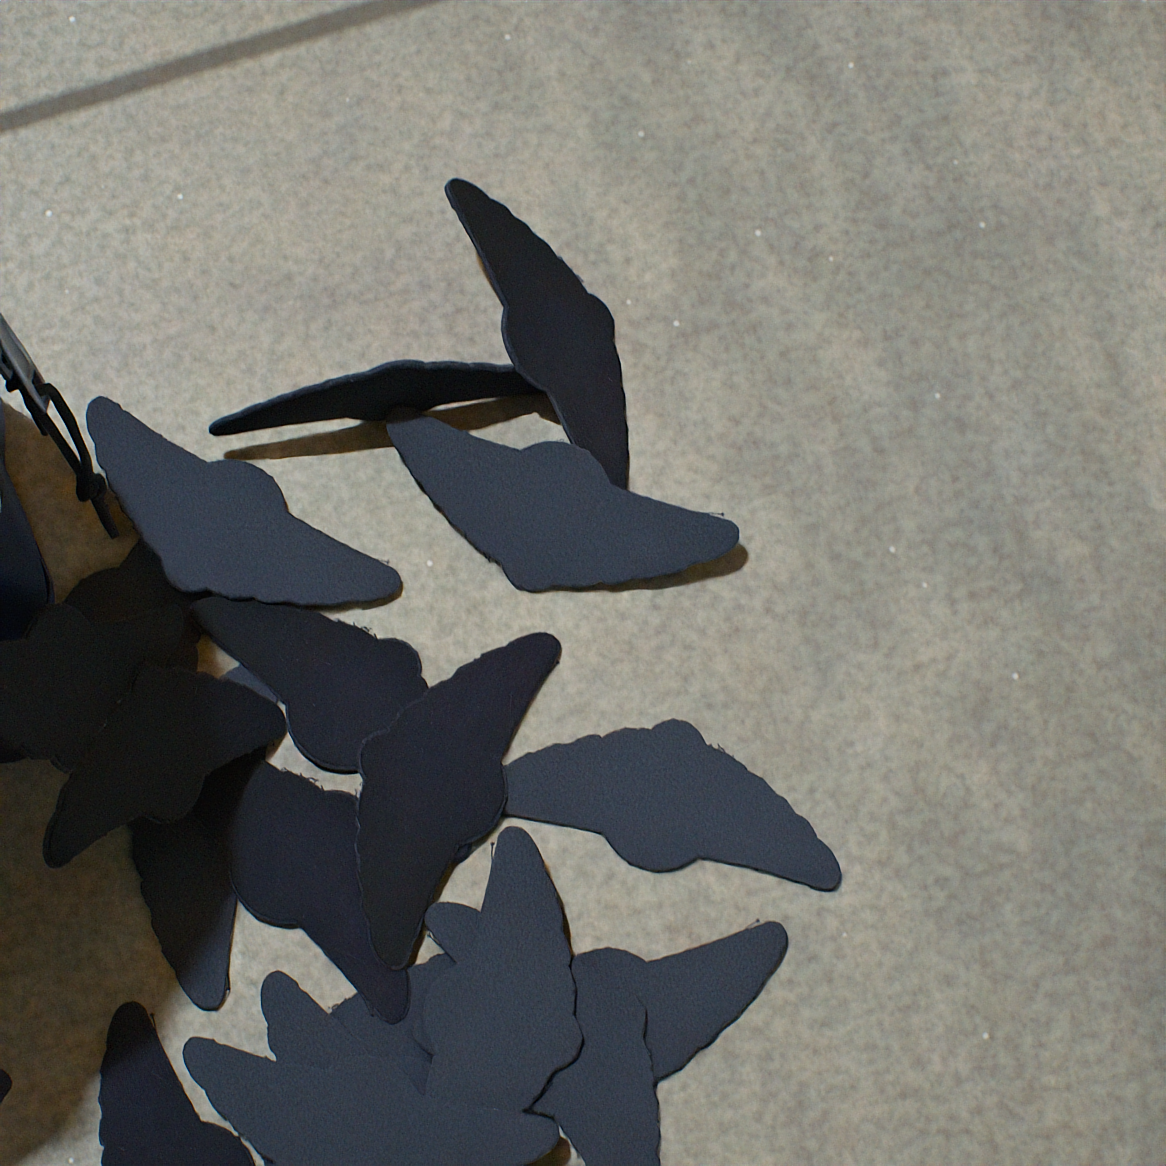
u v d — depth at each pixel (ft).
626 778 2.777
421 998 2.718
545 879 2.718
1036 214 2.948
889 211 2.948
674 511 2.809
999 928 2.745
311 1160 2.657
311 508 2.859
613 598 2.834
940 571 2.843
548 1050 2.683
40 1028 2.716
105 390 2.892
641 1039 2.697
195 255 2.933
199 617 2.807
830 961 2.736
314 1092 2.673
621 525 2.816
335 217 2.945
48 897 2.751
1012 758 2.791
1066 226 2.945
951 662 2.818
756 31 3.004
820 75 2.991
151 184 2.955
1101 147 2.970
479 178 2.957
